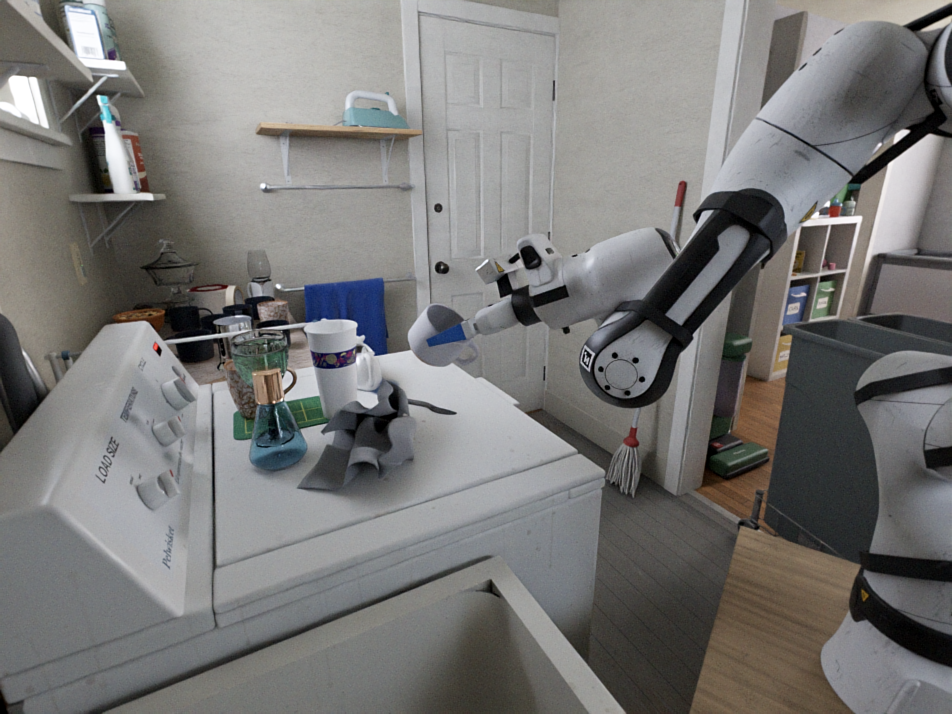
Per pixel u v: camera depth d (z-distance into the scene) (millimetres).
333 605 550
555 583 726
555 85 2459
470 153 2356
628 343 502
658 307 487
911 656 491
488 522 627
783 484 1698
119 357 750
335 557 548
